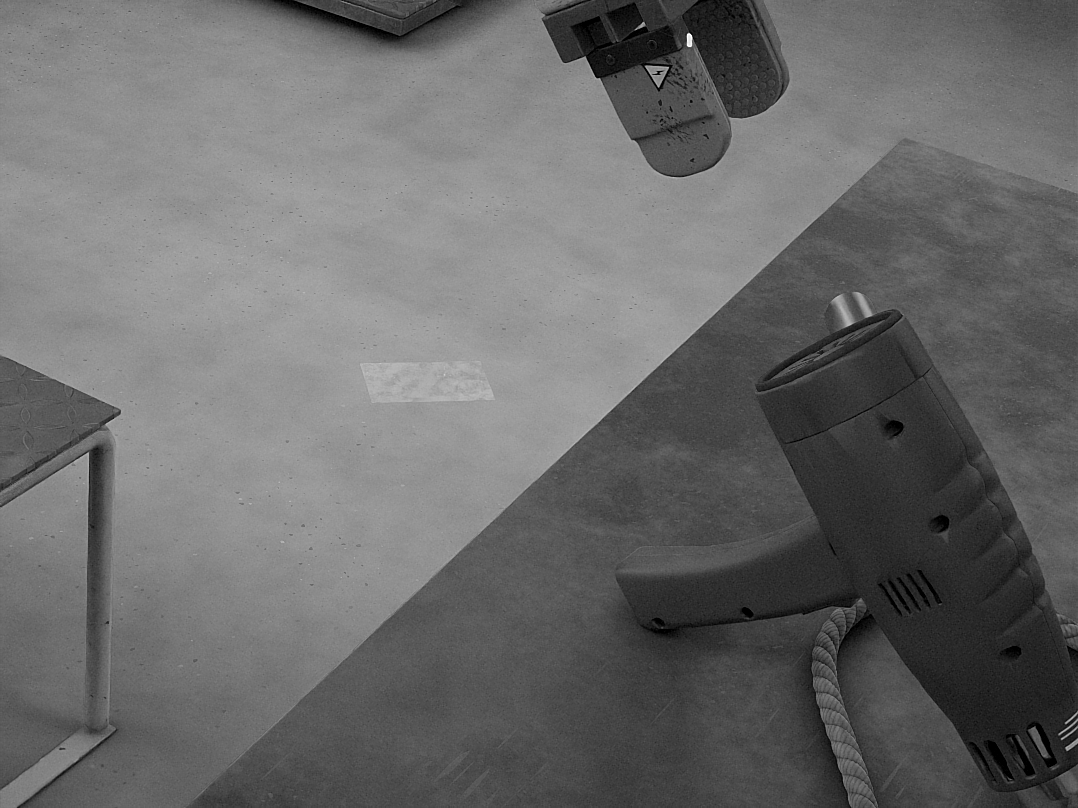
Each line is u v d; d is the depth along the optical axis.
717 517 1.134
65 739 2.249
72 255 3.107
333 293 3.106
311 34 3.889
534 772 0.948
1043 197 1.522
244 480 2.684
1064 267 1.432
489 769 0.946
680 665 1.024
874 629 1.067
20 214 3.191
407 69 3.810
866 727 1.002
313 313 3.051
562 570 1.077
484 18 4.053
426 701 0.980
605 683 1.006
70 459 2.014
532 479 2.764
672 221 3.433
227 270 3.125
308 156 3.470
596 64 0.848
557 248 3.308
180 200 3.290
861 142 3.783
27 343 2.892
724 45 0.892
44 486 2.622
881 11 4.340
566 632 1.035
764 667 1.031
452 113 3.677
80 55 3.690
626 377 3.008
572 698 0.994
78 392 2.074
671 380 1.247
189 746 2.263
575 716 0.984
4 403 2.043
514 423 2.872
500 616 1.039
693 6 0.890
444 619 1.032
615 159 3.602
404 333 3.035
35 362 2.854
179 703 2.318
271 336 2.984
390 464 2.753
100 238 3.159
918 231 1.451
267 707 2.330
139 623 2.423
